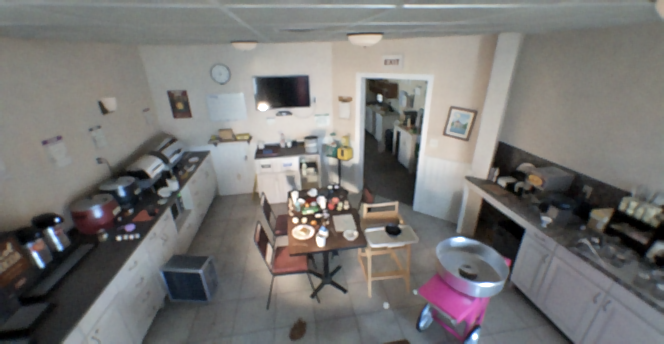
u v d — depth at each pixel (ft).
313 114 15.413
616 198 7.902
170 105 13.985
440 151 12.593
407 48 11.913
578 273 7.173
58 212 7.884
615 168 7.915
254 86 14.034
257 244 8.256
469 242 7.723
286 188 15.103
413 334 8.131
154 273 8.653
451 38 10.790
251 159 15.860
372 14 3.757
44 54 7.903
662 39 6.766
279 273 8.744
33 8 2.858
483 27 6.589
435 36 10.424
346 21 4.554
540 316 8.631
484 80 10.607
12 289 5.007
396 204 9.741
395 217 9.968
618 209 7.407
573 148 9.000
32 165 7.249
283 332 8.264
